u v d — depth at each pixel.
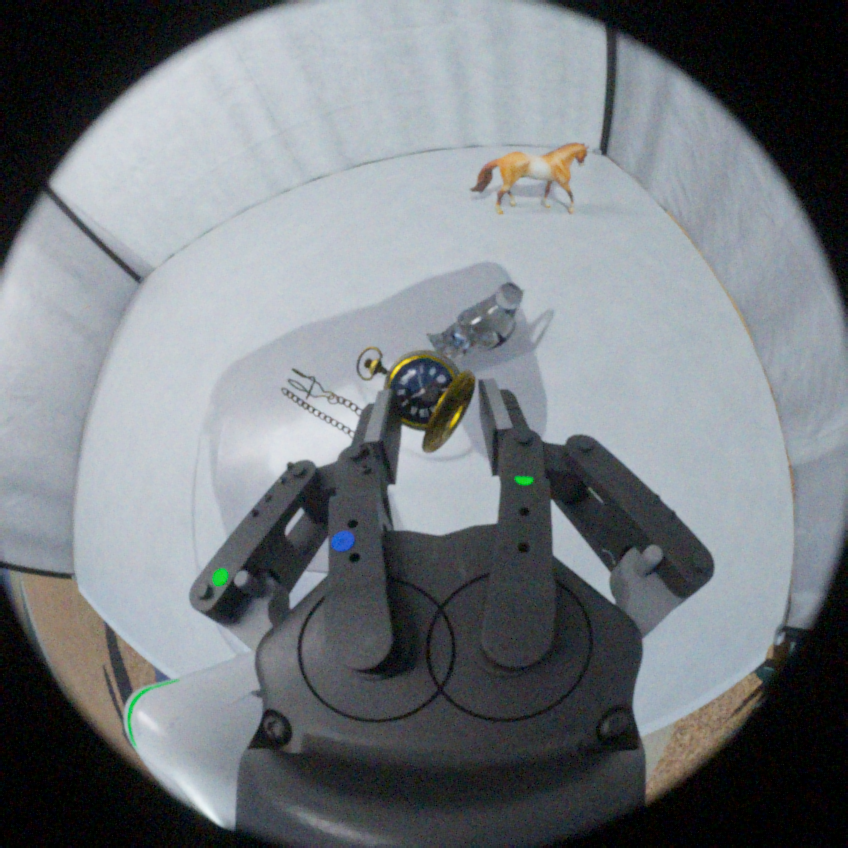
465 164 0.539
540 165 0.327
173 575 0.342
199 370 0.465
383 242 0.467
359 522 0.064
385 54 0.287
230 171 0.549
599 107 0.353
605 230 0.395
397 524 0.312
